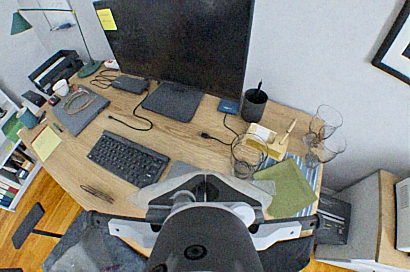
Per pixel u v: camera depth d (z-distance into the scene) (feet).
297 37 1.450
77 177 1.681
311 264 2.860
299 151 1.737
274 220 0.356
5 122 3.444
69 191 1.588
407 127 1.368
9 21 2.539
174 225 0.246
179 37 1.391
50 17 2.569
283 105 2.110
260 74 2.041
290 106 2.206
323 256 2.529
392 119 1.447
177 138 1.904
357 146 2.070
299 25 1.343
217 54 1.385
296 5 1.204
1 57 2.769
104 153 1.782
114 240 2.060
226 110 2.034
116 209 1.490
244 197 0.431
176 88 2.249
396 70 1.050
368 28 0.993
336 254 2.203
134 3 1.231
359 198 2.280
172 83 1.962
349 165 2.450
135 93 2.323
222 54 1.364
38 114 2.353
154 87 2.414
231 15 1.049
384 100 1.369
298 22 1.324
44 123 2.208
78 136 2.004
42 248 3.094
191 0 1.059
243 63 1.346
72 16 2.361
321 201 2.337
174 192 0.463
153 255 0.197
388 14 0.794
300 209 1.398
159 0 1.140
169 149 1.832
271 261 1.160
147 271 0.167
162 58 1.691
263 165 1.674
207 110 2.108
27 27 1.588
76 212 3.706
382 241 1.412
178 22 1.264
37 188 4.054
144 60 1.826
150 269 0.166
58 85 2.459
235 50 1.279
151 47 1.619
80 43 3.042
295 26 1.371
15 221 3.412
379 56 1.060
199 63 1.552
